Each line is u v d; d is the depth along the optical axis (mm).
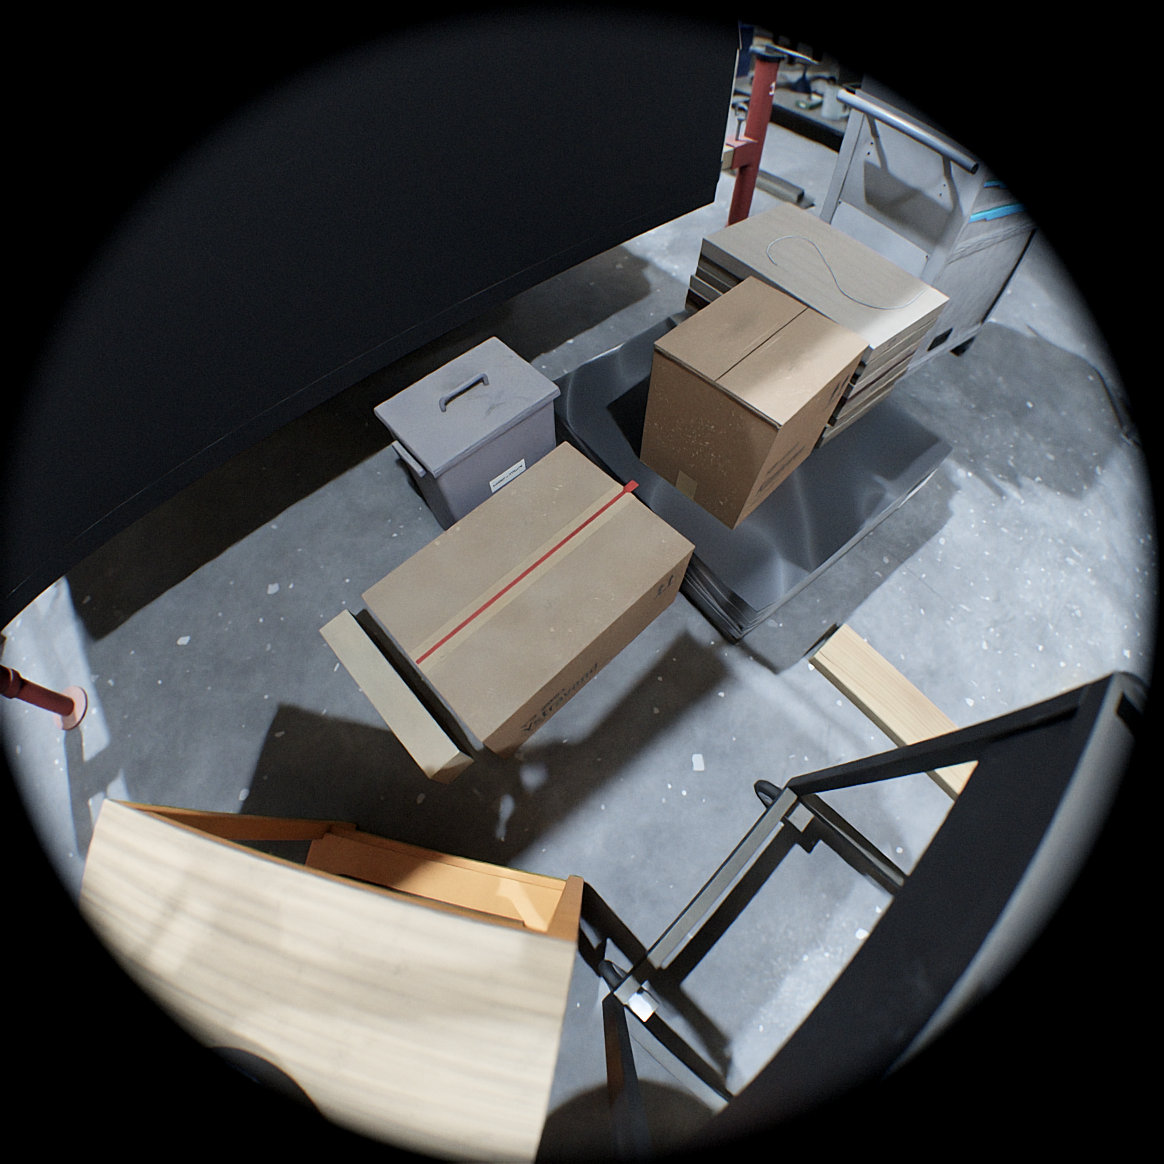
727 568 1000
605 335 1585
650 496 1081
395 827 991
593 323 1613
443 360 1564
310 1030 361
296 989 376
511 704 837
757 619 1081
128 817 437
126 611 1224
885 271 968
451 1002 372
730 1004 834
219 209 573
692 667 1112
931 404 1427
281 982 378
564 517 992
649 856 953
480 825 989
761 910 901
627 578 929
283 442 1447
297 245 676
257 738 1075
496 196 816
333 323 802
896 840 939
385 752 1056
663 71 804
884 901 892
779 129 2293
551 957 386
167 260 574
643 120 867
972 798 375
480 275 916
